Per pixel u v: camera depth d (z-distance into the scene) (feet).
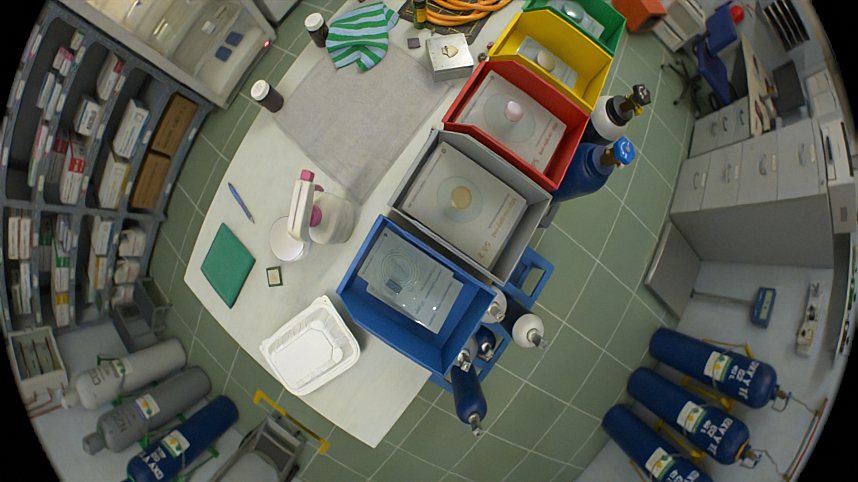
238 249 1.904
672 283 4.565
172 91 3.485
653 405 3.644
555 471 4.691
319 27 1.745
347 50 1.950
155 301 4.870
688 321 4.497
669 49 5.033
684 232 4.762
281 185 1.958
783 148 1.599
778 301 1.958
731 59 3.599
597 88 1.638
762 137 2.187
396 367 1.910
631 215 4.884
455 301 1.912
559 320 4.827
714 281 4.140
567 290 4.845
